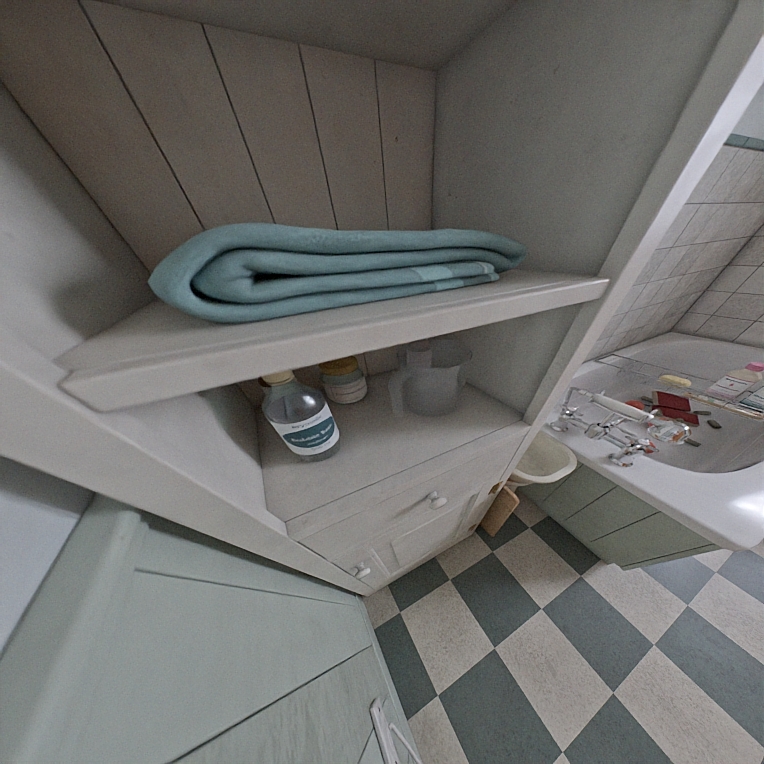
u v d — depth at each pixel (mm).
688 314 1387
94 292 180
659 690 617
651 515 626
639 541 685
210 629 184
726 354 1284
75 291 162
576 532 916
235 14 208
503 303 181
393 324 149
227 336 138
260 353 125
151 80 221
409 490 337
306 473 338
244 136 265
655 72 171
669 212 192
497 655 684
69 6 187
